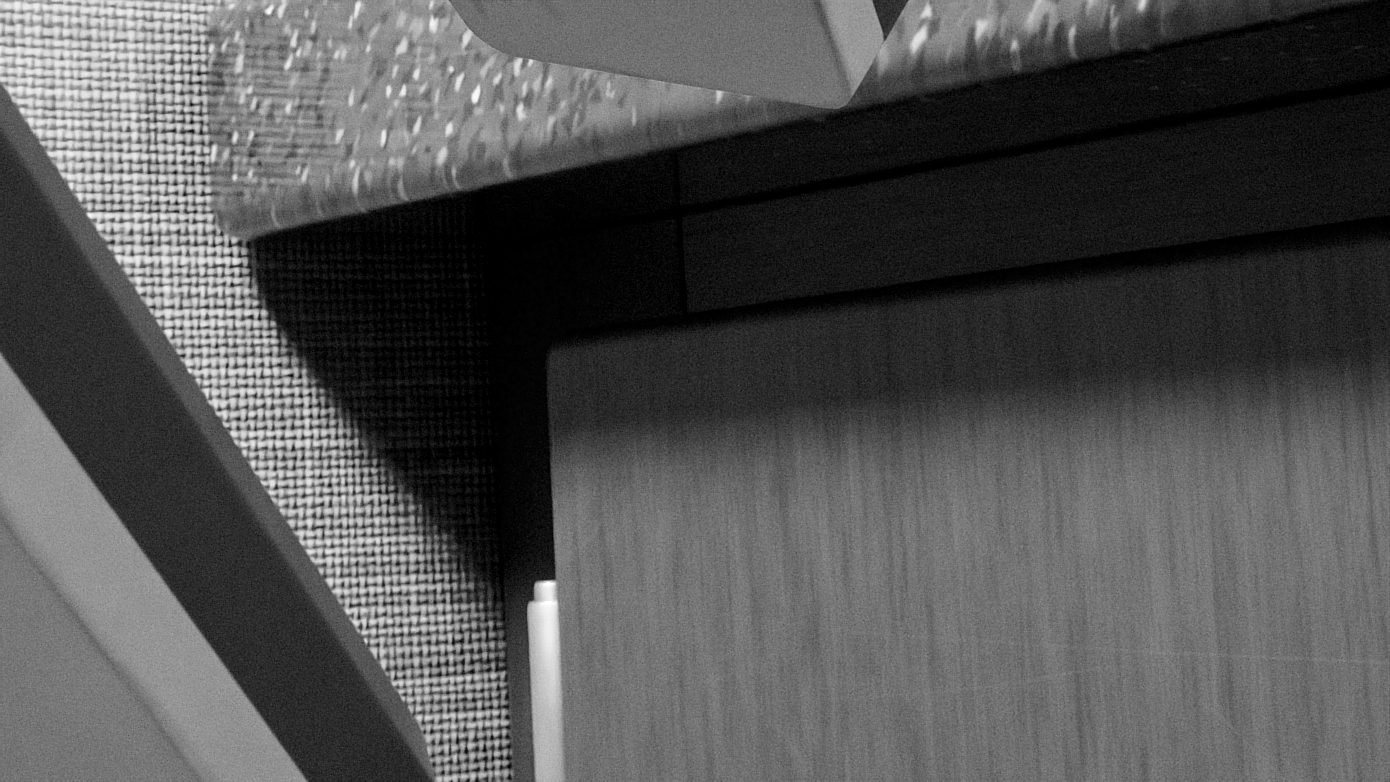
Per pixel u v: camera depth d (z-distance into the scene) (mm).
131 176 534
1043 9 370
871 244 480
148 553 101
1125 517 405
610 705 496
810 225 492
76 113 530
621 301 532
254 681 107
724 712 472
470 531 561
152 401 99
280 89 516
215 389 538
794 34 133
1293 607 382
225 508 104
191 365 536
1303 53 371
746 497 469
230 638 105
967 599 429
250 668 107
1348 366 376
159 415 100
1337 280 378
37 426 95
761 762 465
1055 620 415
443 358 563
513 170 464
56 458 96
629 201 500
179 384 101
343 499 548
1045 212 449
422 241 550
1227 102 412
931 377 437
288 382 545
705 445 478
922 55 388
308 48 509
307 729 110
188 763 105
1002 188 457
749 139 427
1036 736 418
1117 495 407
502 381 560
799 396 460
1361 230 376
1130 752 404
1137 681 403
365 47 495
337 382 551
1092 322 411
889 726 442
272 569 106
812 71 134
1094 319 411
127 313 98
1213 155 423
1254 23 349
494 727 559
